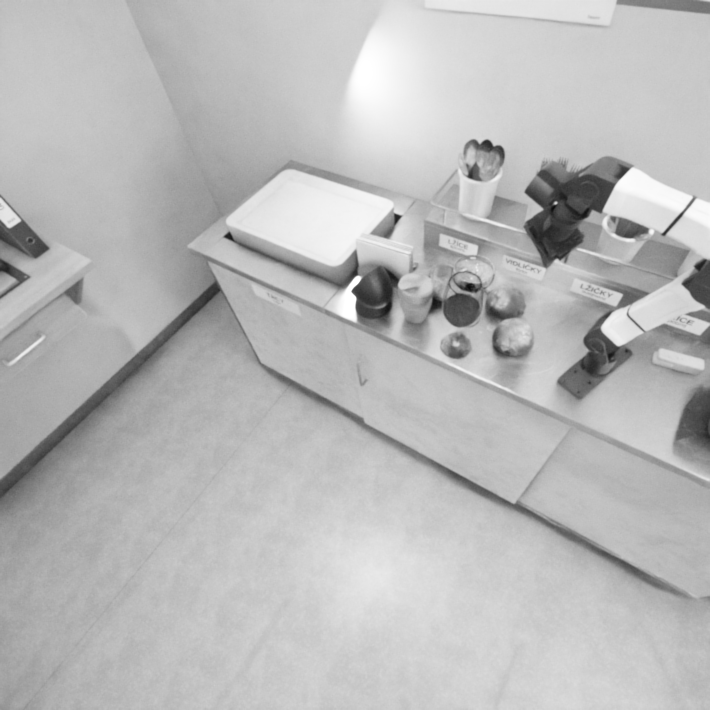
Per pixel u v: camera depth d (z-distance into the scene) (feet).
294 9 3.857
